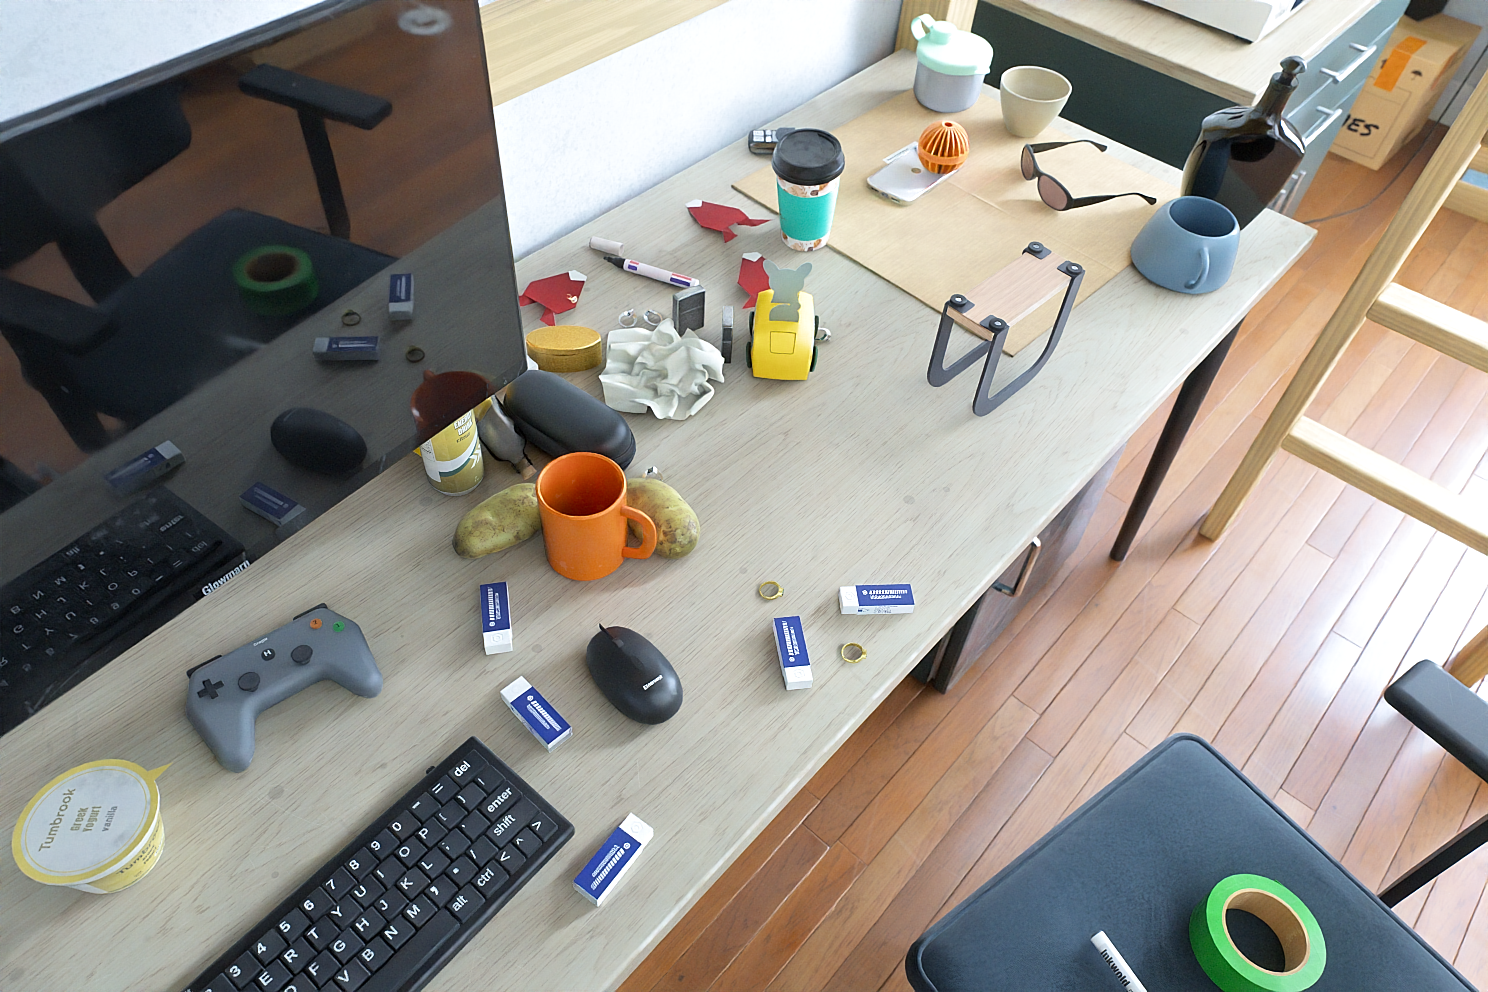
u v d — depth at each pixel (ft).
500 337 2.940
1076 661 6.093
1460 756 3.337
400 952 2.495
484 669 3.083
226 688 2.892
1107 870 3.749
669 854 2.756
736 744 2.970
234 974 2.448
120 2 2.849
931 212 4.705
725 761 2.935
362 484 2.790
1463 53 9.499
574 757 2.918
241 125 2.013
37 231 1.818
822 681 3.118
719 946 4.954
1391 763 5.788
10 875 2.644
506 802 2.744
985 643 5.861
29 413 1.968
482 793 2.756
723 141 5.152
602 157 4.562
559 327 3.908
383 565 3.305
